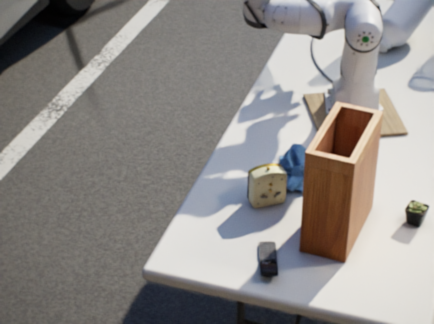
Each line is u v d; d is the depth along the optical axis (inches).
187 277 106.05
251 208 115.76
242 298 104.54
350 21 121.68
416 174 121.42
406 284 105.30
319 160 102.35
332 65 142.98
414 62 143.82
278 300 103.44
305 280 105.72
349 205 103.85
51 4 210.54
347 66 126.57
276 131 128.96
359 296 103.76
